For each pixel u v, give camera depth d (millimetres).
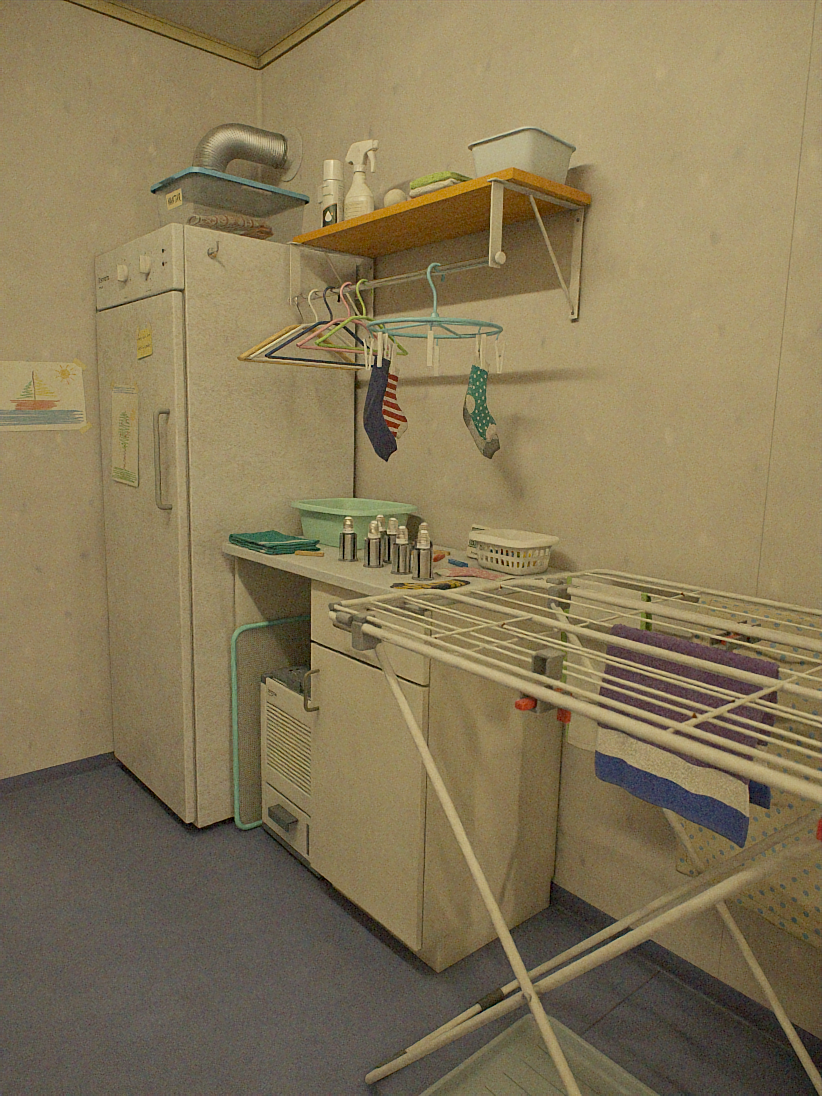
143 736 2428
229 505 2169
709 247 1506
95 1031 1526
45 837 2227
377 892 1743
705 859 1522
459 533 2121
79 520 2502
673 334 1581
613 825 1808
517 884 1858
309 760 2024
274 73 2618
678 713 1143
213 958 1742
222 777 2279
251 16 2415
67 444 2445
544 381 1848
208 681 2204
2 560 2368
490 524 2027
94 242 2413
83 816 2350
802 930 1378
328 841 1885
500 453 1978
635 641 1192
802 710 1328
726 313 1492
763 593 1485
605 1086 1423
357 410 2428
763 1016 1559
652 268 1604
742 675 953
